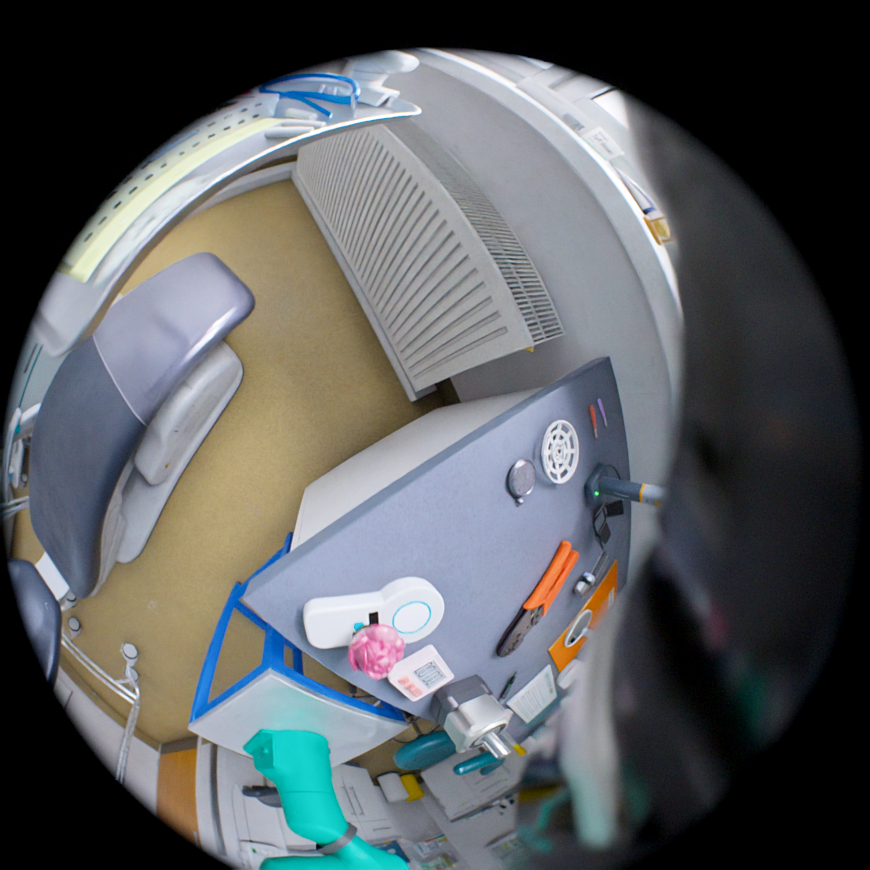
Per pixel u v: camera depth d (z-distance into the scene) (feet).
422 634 0.815
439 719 0.963
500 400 1.854
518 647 1.282
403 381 3.053
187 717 1.723
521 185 0.770
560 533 1.227
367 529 0.743
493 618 1.096
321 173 1.068
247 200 1.266
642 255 0.494
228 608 1.932
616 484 1.154
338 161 0.854
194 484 2.097
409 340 2.233
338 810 0.431
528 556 1.125
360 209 1.303
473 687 1.043
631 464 1.599
